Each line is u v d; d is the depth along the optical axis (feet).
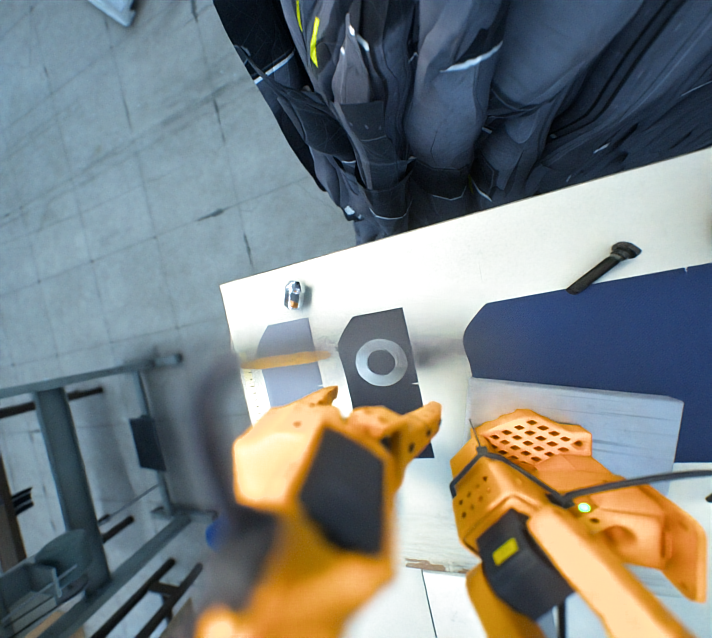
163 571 4.654
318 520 0.166
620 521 0.474
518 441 0.677
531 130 0.749
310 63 0.810
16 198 5.332
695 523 0.422
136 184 4.337
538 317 0.724
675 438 0.622
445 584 0.860
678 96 0.906
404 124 0.817
